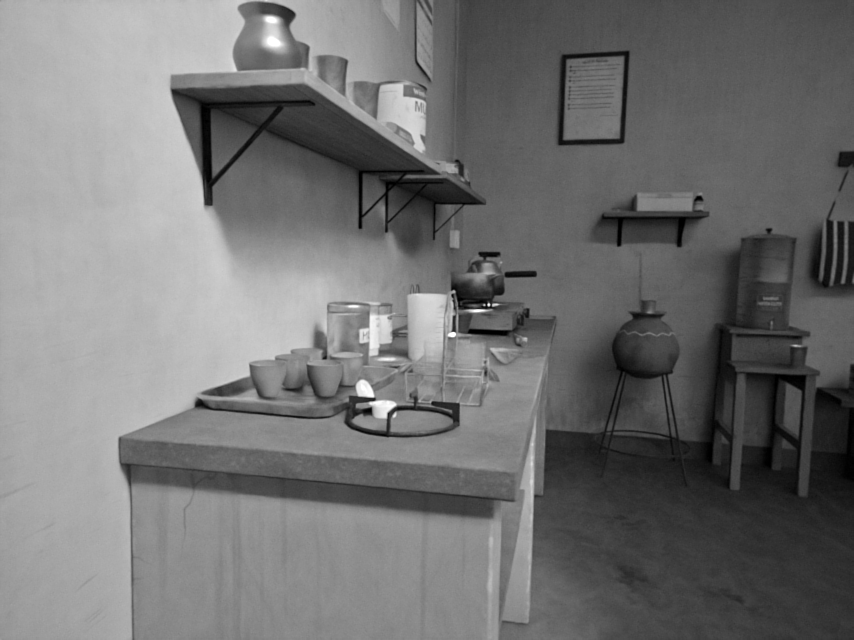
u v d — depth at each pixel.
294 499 0.861
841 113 3.159
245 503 0.877
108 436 0.873
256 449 0.844
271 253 1.319
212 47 1.083
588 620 1.897
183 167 1.014
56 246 0.774
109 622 0.895
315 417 0.995
